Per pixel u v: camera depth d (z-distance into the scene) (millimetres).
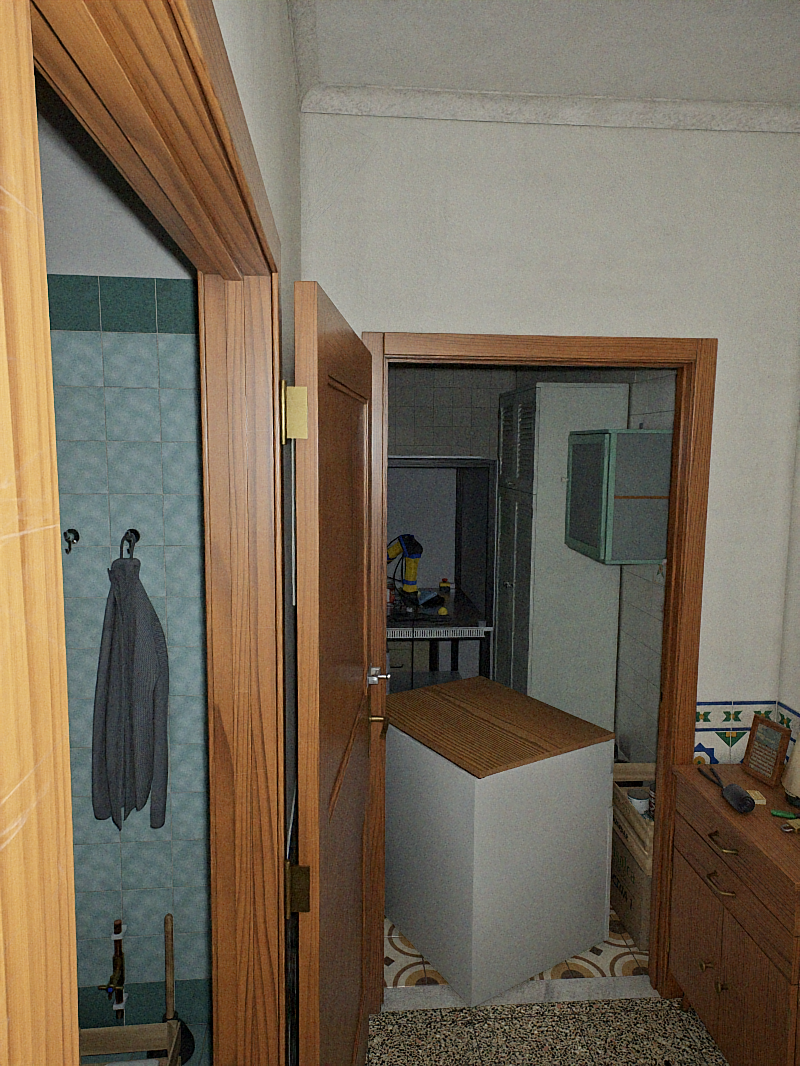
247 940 1240
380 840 2291
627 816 2745
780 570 2309
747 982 1949
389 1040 2259
